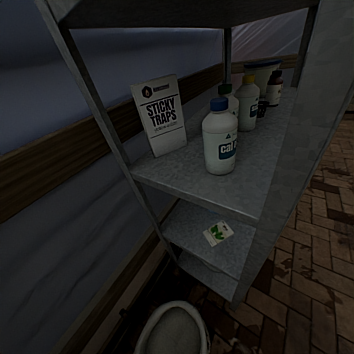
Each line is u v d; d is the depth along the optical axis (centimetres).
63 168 36.4
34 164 31.4
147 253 76.8
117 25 31.2
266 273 94.9
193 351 58.5
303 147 14.0
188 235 63.2
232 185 31.3
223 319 81.9
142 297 90.4
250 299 86.4
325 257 94.6
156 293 97.9
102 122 33.4
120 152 42.2
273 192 19.1
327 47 9.4
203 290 94.5
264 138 43.2
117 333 77.1
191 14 36.2
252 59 102.1
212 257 54.6
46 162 33.2
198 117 67.2
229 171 33.6
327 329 70.7
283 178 17.1
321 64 10.1
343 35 8.8
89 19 24.2
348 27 8.5
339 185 134.5
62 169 36.2
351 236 100.6
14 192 29.6
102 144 43.5
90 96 29.6
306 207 124.6
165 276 105.1
